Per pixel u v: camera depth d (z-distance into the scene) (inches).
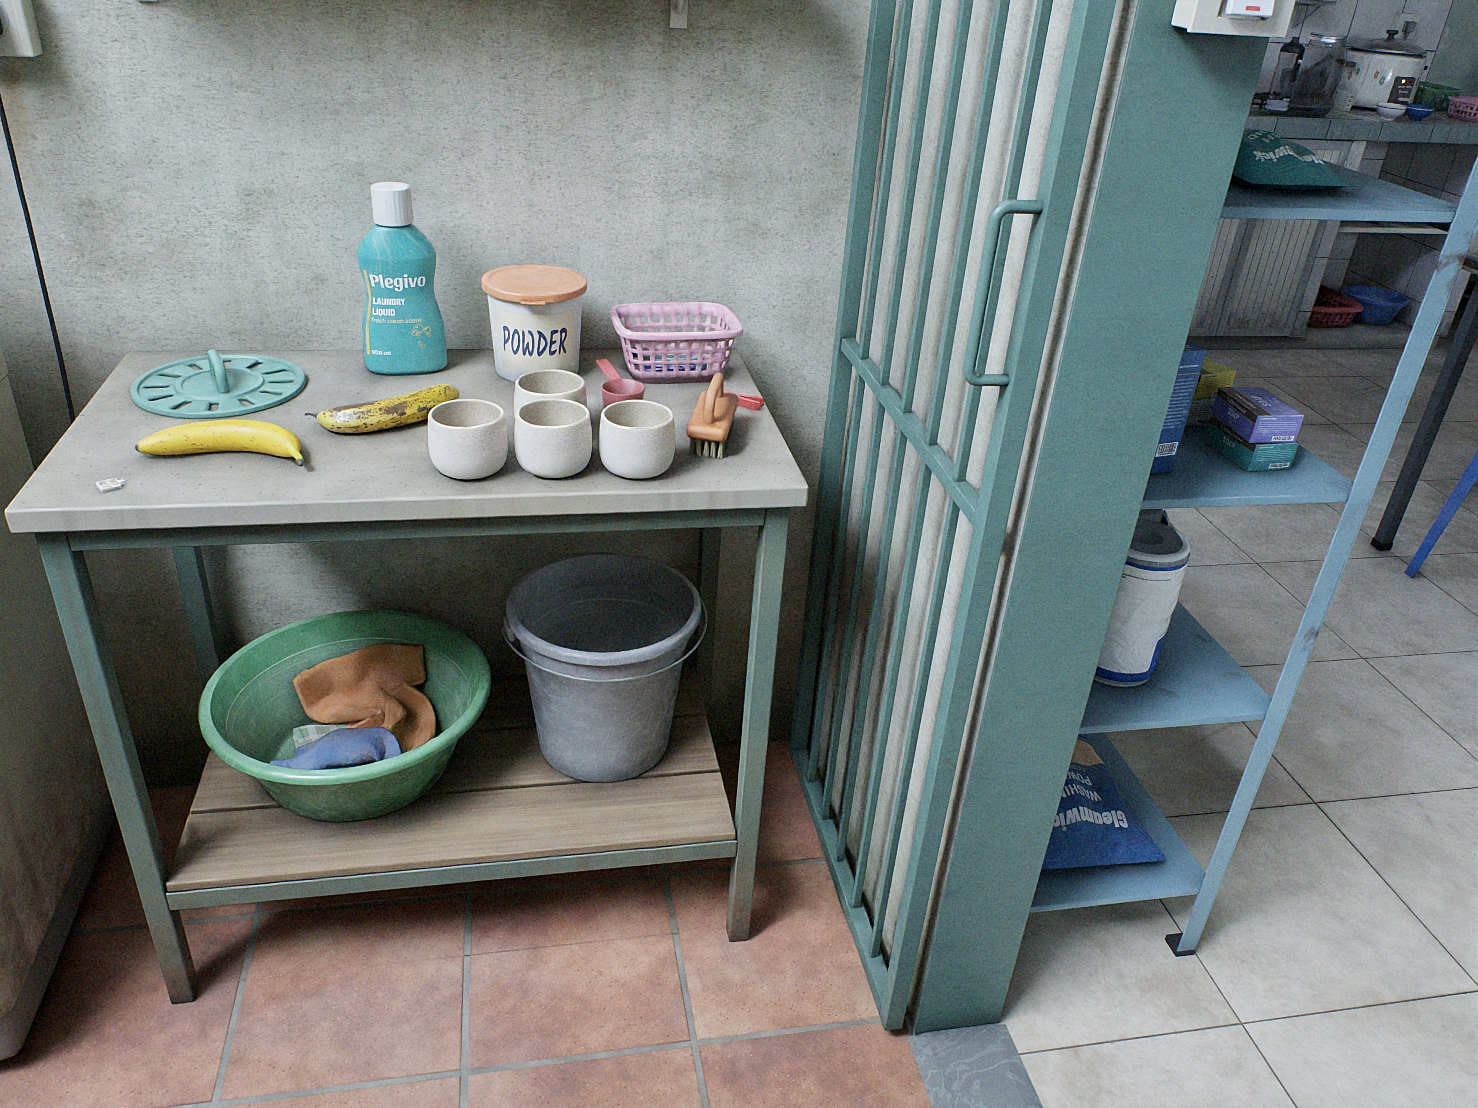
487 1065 57.04
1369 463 49.80
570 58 55.54
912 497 57.18
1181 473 51.31
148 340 58.54
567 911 65.95
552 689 59.58
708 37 56.25
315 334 60.01
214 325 58.78
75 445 48.37
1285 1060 60.26
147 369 56.05
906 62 55.52
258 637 68.60
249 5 51.85
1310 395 149.17
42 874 56.44
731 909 63.39
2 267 55.47
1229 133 37.74
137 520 44.47
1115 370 41.57
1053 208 37.91
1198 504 49.30
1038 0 38.42
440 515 46.85
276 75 53.50
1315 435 137.14
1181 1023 61.89
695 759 65.25
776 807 74.65
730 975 62.73
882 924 60.99
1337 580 53.06
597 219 59.75
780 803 75.00
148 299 57.51
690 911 66.50
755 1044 59.05
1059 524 44.68
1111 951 65.93
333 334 60.19
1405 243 171.60
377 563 67.59
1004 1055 59.20
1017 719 49.68
